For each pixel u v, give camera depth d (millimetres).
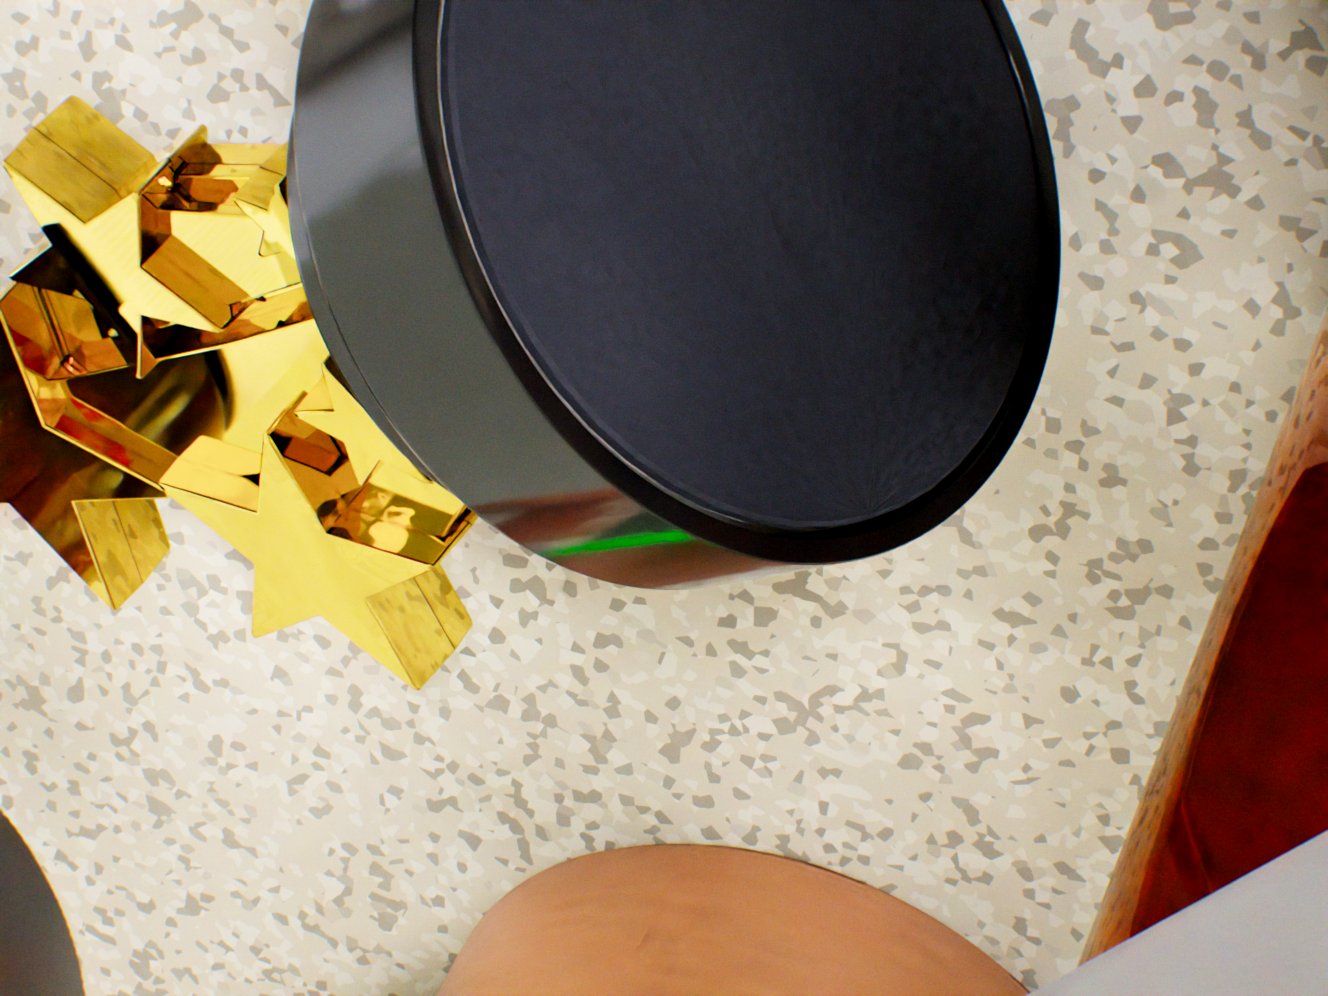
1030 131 345
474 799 441
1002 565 392
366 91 303
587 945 422
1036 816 411
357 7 308
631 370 305
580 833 438
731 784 425
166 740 454
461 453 310
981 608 396
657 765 427
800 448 316
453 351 301
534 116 304
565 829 439
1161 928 86
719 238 315
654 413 306
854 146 328
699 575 320
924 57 336
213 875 466
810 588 403
